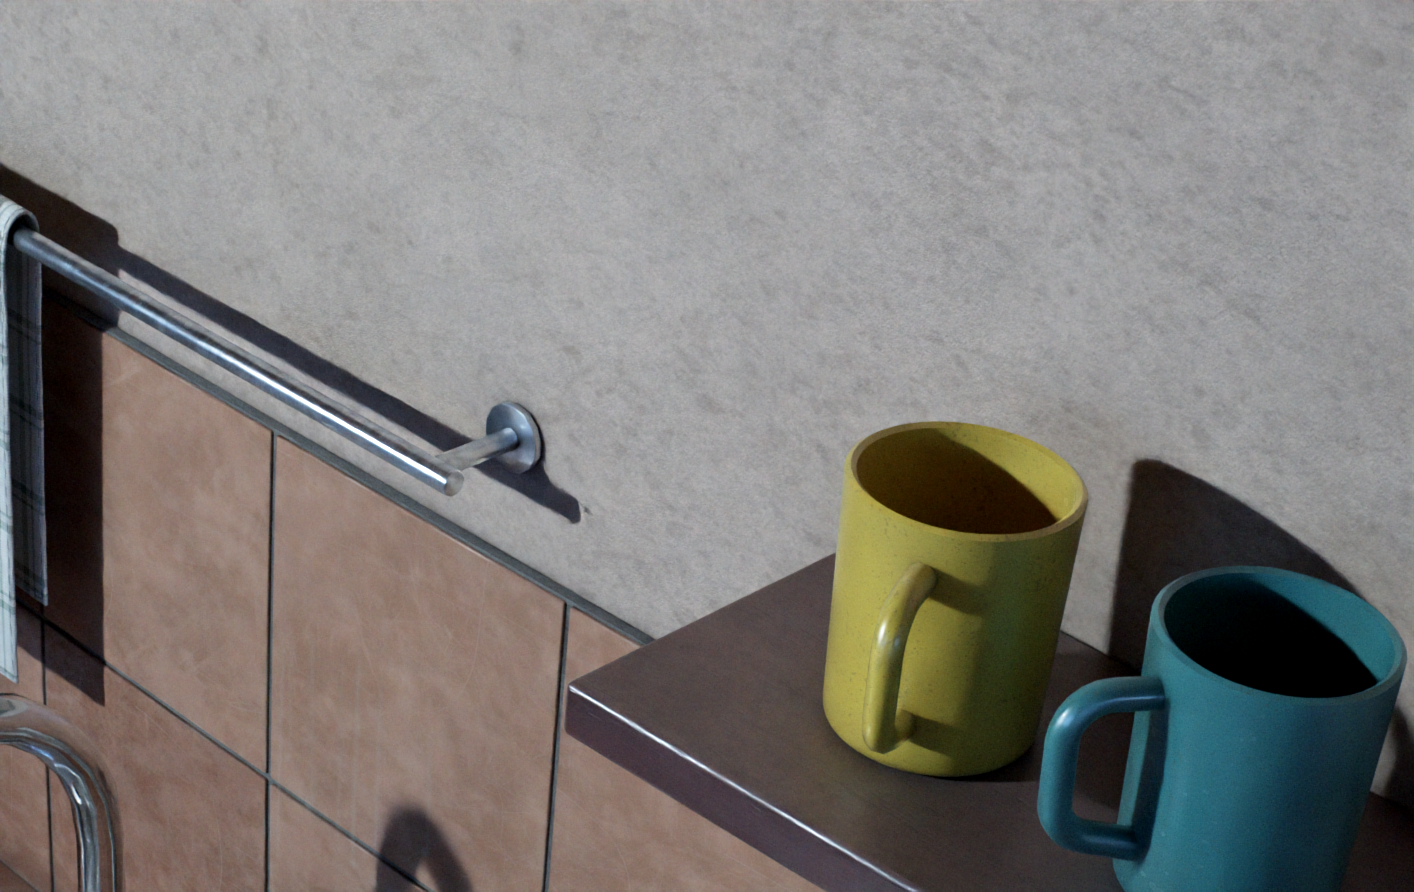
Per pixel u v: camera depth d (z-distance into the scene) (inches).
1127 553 39.13
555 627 47.76
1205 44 35.74
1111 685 32.71
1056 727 32.75
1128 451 38.59
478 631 49.27
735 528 44.50
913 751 36.27
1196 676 32.30
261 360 48.64
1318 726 32.01
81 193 54.72
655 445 45.23
